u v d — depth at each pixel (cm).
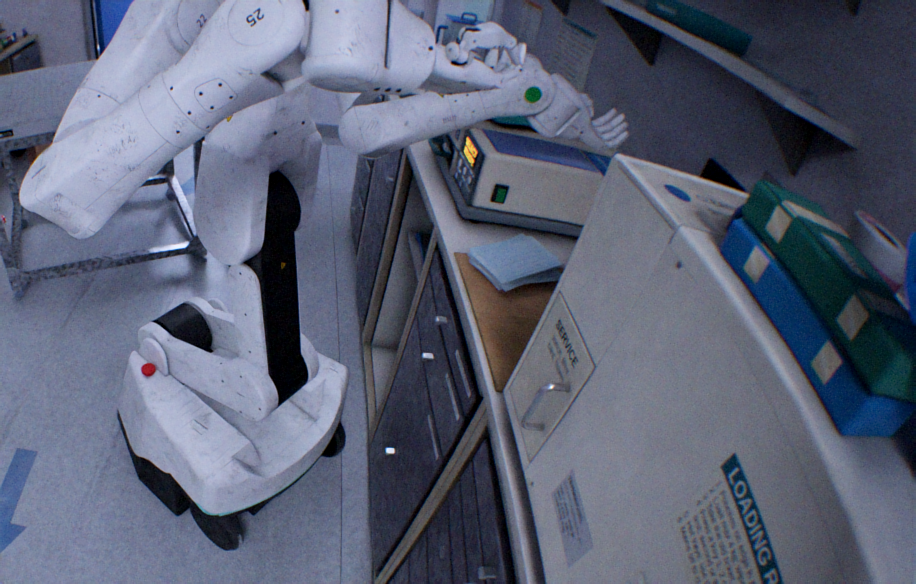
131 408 155.6
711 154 74.8
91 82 58.8
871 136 34.9
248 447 131.4
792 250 23.1
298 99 83.3
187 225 253.4
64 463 171.3
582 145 101.6
